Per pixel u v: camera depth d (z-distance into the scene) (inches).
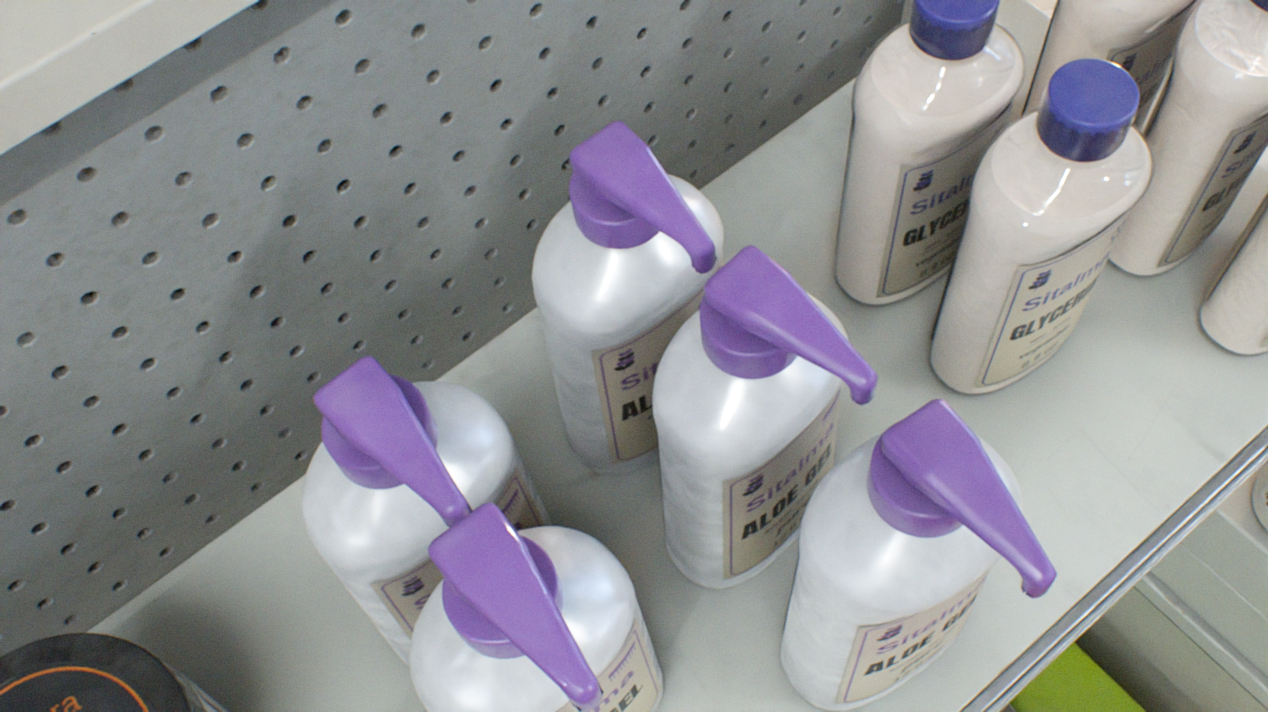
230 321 19.92
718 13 23.00
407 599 16.94
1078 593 19.87
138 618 20.82
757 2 23.60
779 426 15.71
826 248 23.36
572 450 21.73
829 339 14.19
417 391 14.94
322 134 18.40
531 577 12.48
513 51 19.94
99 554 21.88
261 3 16.13
